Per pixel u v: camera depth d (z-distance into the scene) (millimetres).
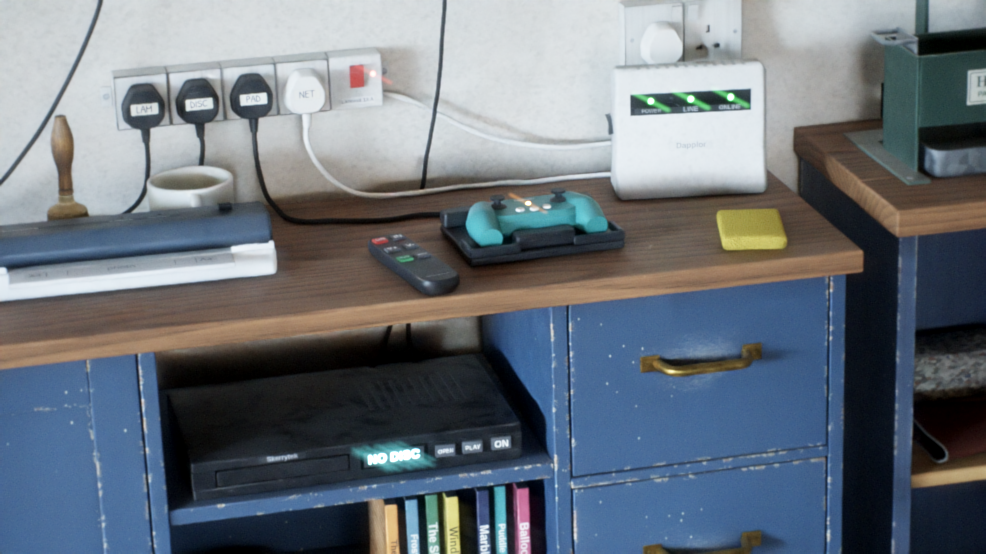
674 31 2935
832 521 2814
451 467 2711
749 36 3020
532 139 2999
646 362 2692
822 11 3031
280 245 2768
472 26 2936
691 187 2879
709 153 2875
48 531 2609
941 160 2843
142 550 2631
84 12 2825
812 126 3067
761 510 2788
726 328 2705
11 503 2589
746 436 2753
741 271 2662
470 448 2692
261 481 2650
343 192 2965
